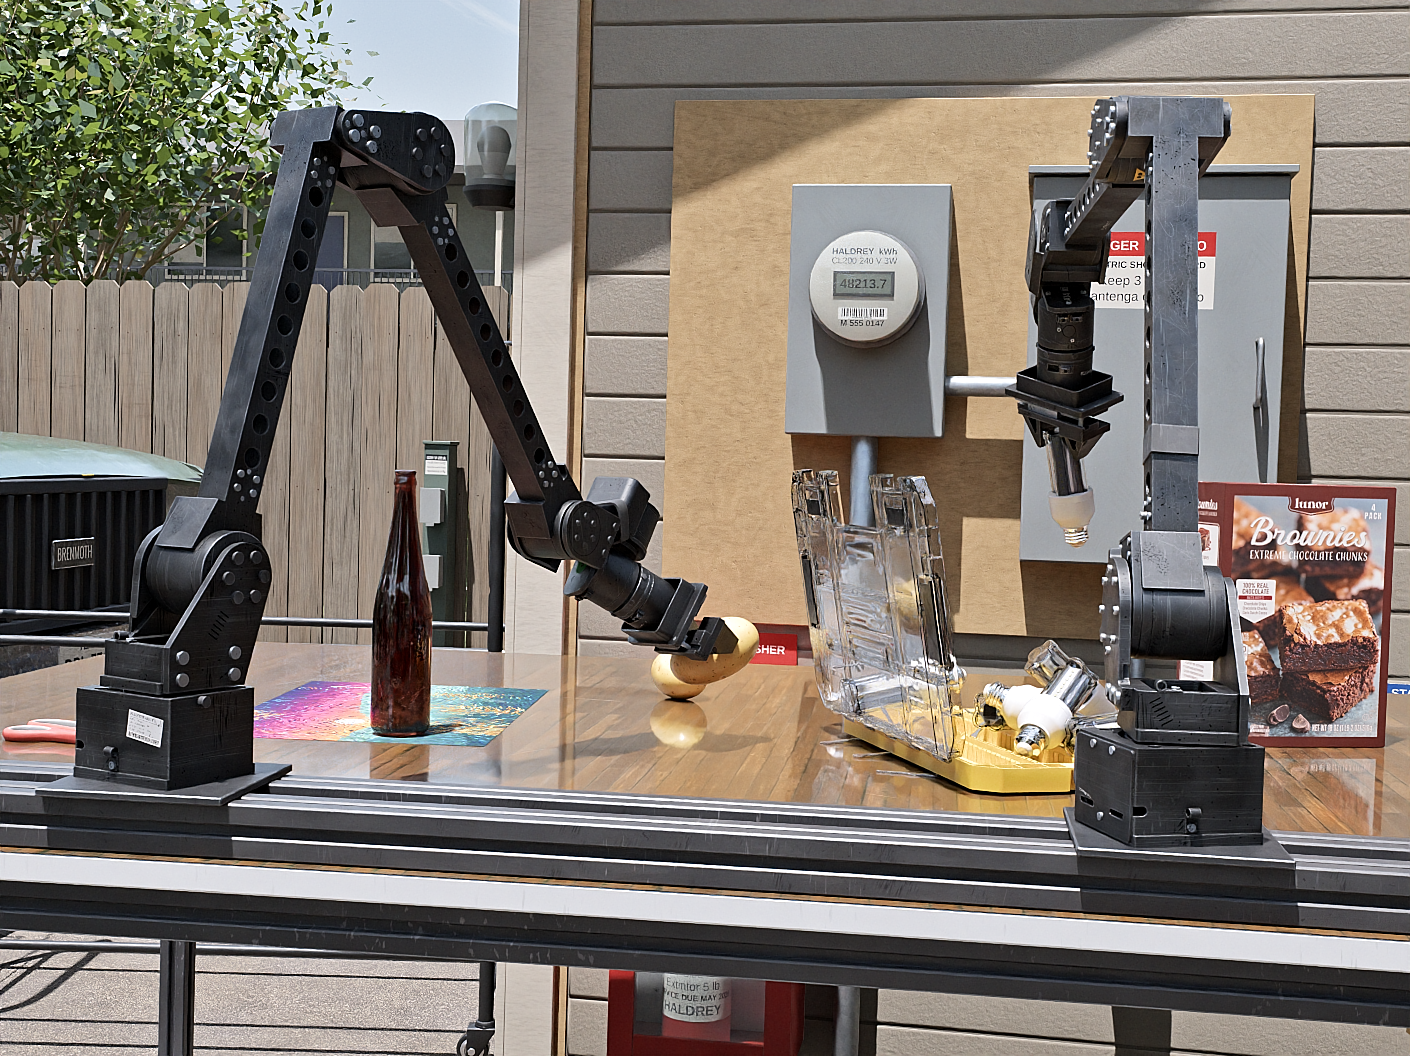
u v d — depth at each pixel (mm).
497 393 1590
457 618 6870
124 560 4926
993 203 2697
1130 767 1175
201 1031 3550
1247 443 2545
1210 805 1186
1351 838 1255
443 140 1480
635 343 2821
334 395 6925
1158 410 1263
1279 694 1898
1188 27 2650
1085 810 1238
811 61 2753
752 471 2781
